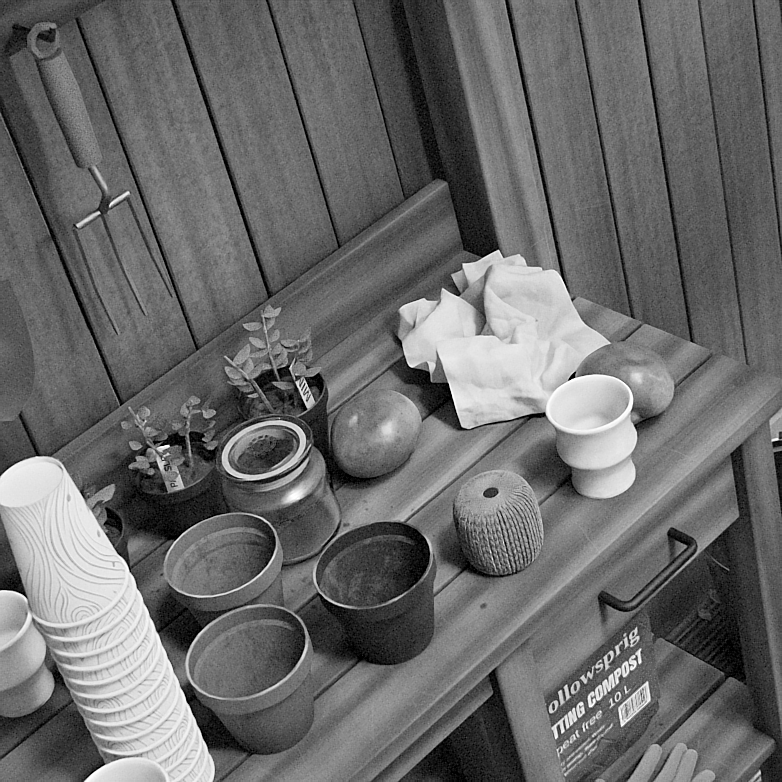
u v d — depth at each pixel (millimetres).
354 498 1715
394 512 1686
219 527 1609
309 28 1808
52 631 1332
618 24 2126
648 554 1692
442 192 1947
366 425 1692
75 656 1338
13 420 1719
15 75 1596
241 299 1867
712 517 1747
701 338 2456
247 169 1813
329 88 1852
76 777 1517
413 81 1932
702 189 2345
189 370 1786
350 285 1899
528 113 2080
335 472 1752
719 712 2033
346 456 1695
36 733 1569
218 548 1614
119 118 1689
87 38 1637
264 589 1537
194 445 1736
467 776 2007
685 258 2370
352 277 1897
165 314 1803
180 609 1650
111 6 1642
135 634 1355
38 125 1630
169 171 1749
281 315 1845
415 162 1975
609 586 1665
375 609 1469
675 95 2242
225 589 1630
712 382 1726
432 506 1680
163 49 1697
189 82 1730
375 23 1868
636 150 2228
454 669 1514
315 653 1566
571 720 1911
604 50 2125
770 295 2539
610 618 1684
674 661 2107
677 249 2359
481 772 1957
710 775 1952
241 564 1623
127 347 1784
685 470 1639
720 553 2466
